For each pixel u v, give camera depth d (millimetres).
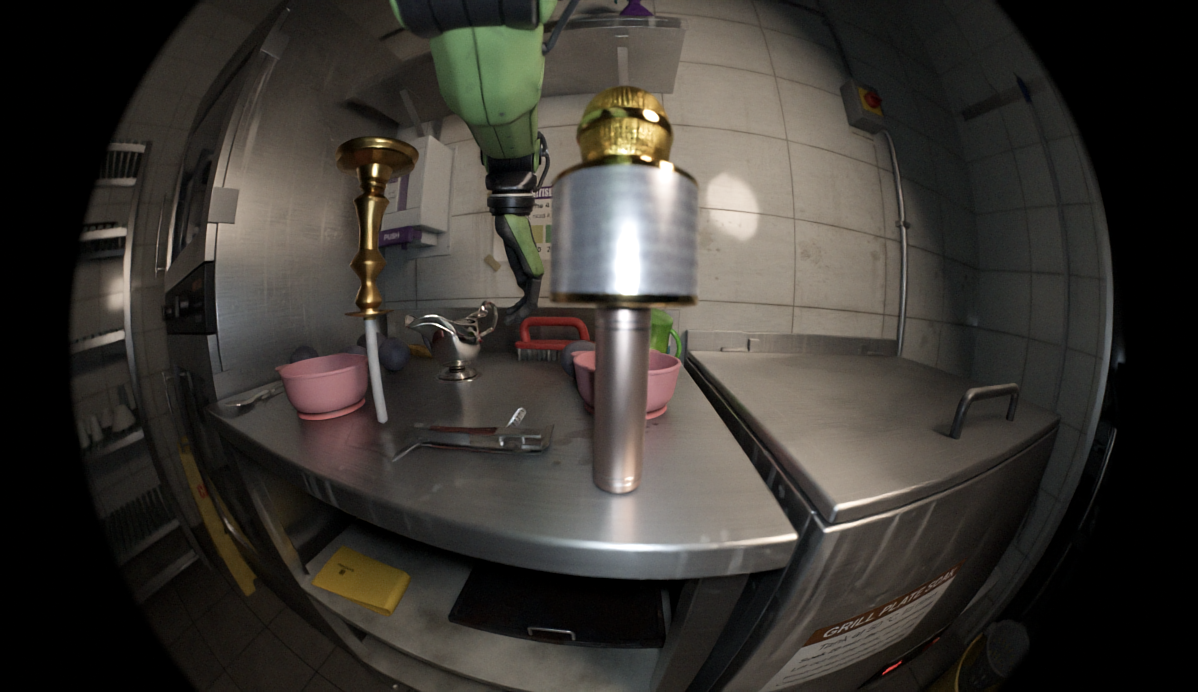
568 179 144
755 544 137
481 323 662
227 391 260
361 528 489
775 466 213
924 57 347
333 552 395
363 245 226
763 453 238
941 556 128
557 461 233
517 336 659
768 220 583
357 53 367
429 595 374
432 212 578
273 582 368
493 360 586
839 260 576
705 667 240
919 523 125
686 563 142
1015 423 132
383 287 683
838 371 435
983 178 370
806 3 412
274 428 213
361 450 214
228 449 231
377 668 329
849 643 154
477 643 303
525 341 585
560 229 153
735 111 542
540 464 227
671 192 137
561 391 408
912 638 156
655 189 134
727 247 604
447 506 166
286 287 389
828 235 569
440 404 341
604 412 183
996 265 408
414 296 692
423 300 691
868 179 524
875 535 129
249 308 308
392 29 545
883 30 368
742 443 290
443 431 235
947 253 513
